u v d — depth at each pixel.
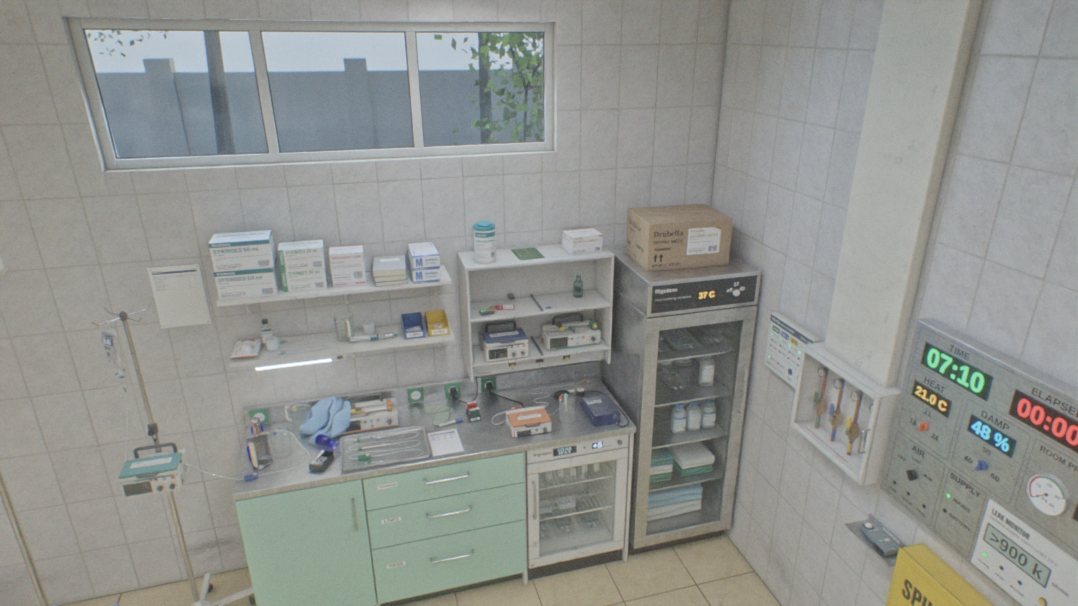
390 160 3.269
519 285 3.668
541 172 3.504
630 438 3.575
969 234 2.263
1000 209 2.148
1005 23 2.070
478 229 3.297
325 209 3.266
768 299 3.409
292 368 3.510
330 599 3.382
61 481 3.391
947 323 2.386
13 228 2.938
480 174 3.416
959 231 2.298
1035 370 2.077
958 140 2.267
